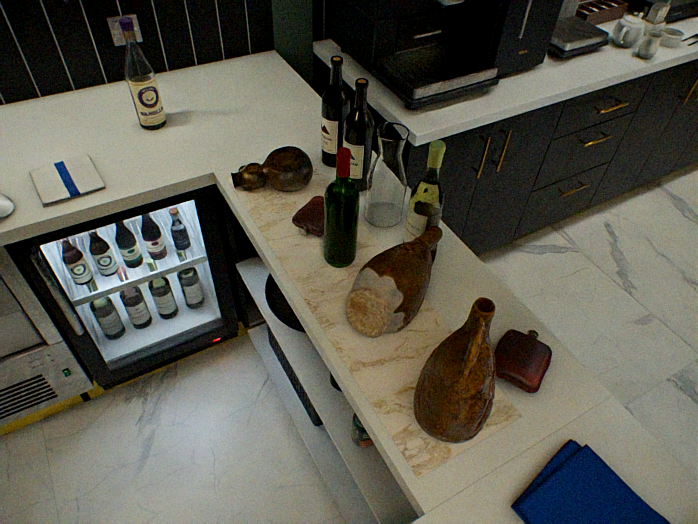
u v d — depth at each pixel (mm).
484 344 791
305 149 1498
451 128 1631
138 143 1480
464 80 1659
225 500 1686
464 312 1119
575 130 2057
